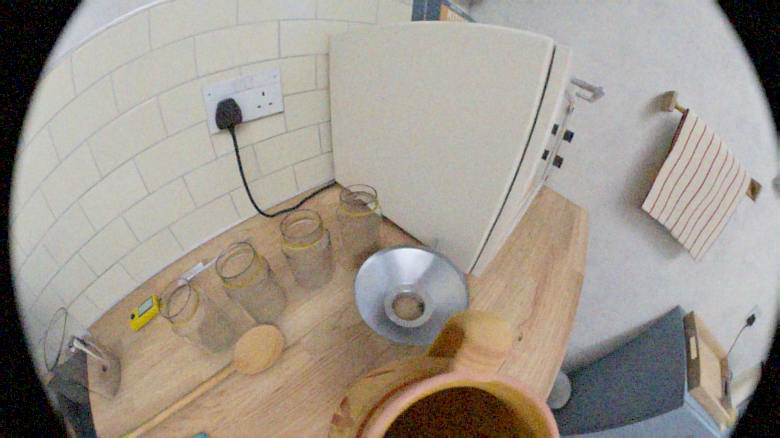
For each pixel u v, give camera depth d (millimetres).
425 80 218
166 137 197
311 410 182
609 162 440
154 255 249
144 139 164
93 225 115
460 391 164
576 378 732
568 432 471
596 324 647
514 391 81
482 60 163
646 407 211
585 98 288
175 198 255
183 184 259
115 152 124
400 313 291
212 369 184
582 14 263
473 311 99
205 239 339
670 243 332
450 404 168
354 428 94
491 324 85
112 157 122
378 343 257
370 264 281
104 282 147
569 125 491
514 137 183
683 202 237
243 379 189
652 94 238
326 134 449
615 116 365
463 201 266
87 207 97
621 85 304
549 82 134
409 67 221
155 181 210
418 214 339
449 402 169
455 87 199
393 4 335
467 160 235
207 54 178
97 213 119
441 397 172
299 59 302
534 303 310
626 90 300
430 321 258
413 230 366
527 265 371
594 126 431
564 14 302
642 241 422
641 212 403
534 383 213
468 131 216
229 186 339
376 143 331
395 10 350
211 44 172
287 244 249
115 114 98
